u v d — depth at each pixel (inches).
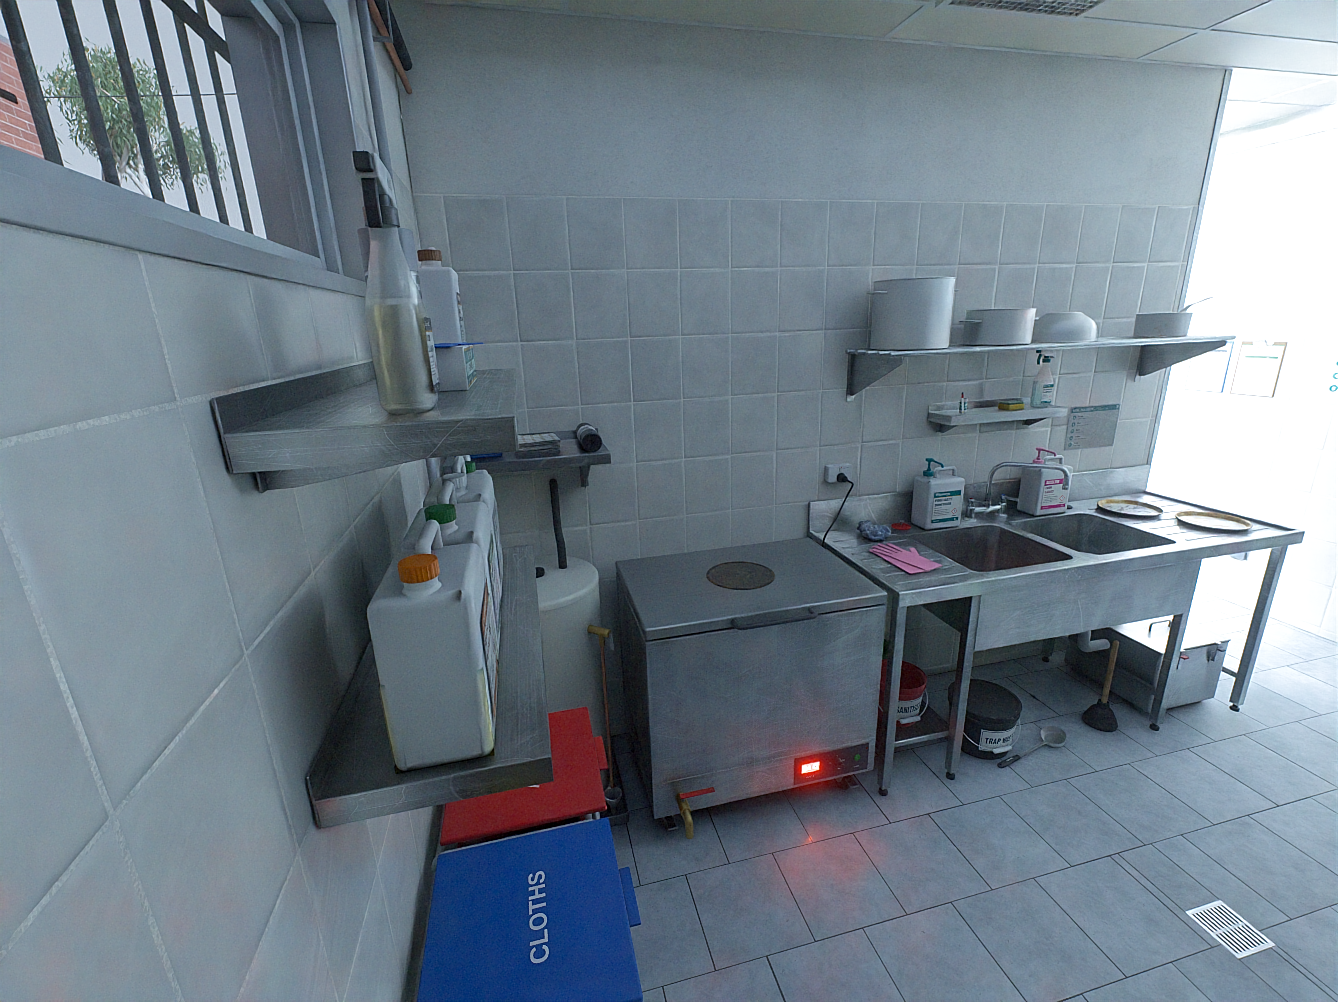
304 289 33.74
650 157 84.54
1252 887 76.59
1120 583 92.77
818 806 91.59
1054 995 65.27
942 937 71.74
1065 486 104.10
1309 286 129.37
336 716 31.31
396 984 37.59
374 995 33.42
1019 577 85.97
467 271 82.66
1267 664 123.66
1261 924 71.98
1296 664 123.34
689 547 102.46
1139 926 72.23
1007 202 99.60
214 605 21.17
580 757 57.33
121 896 15.42
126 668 16.45
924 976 67.58
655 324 90.86
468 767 29.26
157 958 16.52
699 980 67.95
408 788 28.40
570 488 94.53
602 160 83.15
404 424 24.00
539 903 42.93
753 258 91.79
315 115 47.92
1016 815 88.74
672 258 88.85
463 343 38.89
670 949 71.43
